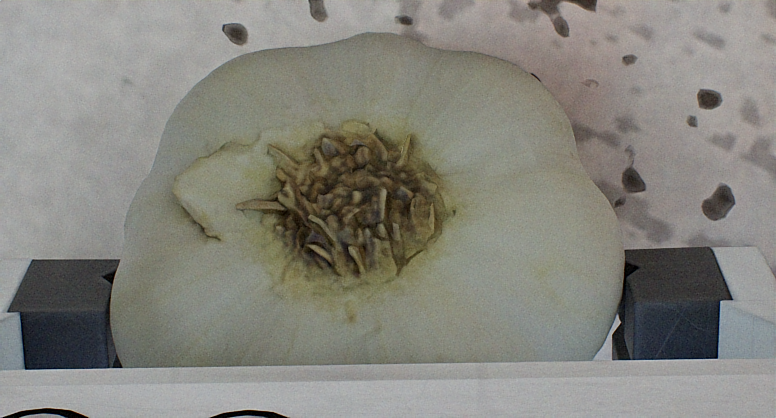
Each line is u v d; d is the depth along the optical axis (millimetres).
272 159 180
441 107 182
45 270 193
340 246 174
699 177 210
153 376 148
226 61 204
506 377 145
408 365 149
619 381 144
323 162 179
